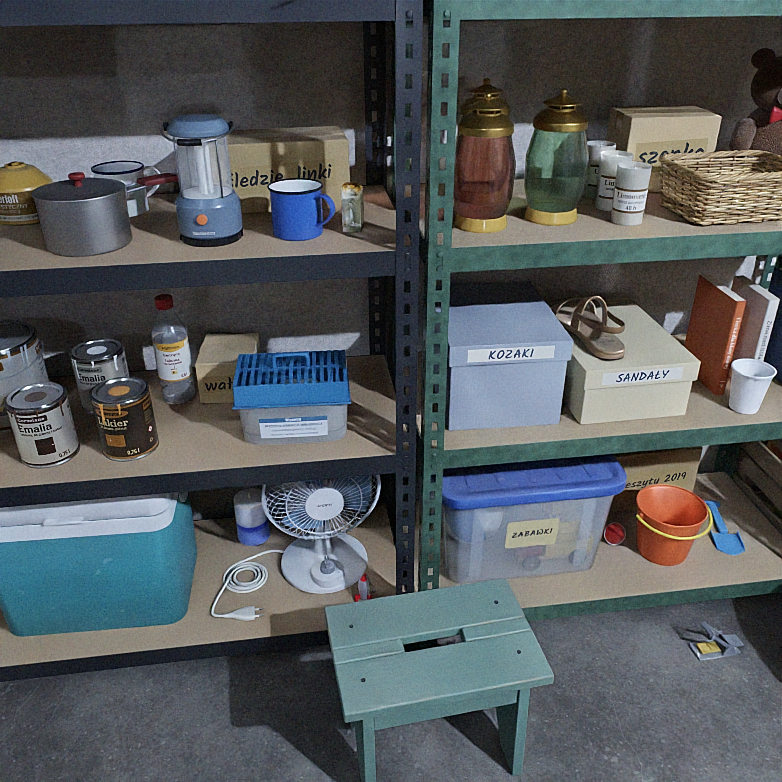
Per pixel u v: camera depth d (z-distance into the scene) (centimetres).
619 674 159.8
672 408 144.9
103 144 142.4
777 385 156.3
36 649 149.8
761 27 149.3
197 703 153.9
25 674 147.8
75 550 142.6
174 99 140.4
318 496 151.2
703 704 153.3
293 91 142.6
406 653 131.1
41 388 132.6
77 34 133.0
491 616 138.5
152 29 134.3
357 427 142.7
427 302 121.0
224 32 136.1
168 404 150.4
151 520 140.9
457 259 118.2
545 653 164.7
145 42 135.1
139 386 133.1
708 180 120.9
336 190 134.7
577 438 139.3
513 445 137.6
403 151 108.7
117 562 145.2
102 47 134.5
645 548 170.3
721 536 178.1
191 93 140.3
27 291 111.0
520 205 137.5
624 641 167.6
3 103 136.6
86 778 139.8
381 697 123.3
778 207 126.2
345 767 141.6
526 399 140.0
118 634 153.0
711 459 202.6
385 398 152.2
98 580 146.9
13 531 138.7
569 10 102.8
